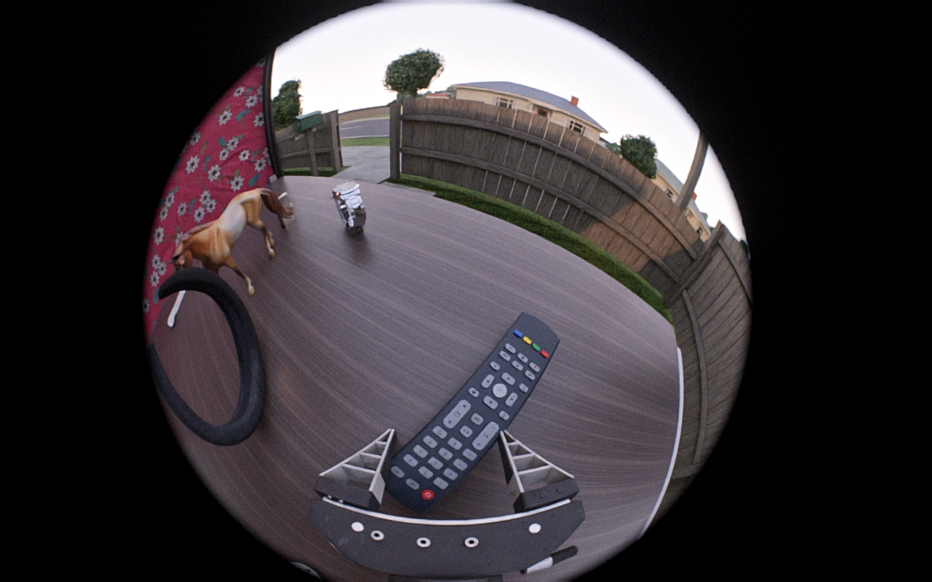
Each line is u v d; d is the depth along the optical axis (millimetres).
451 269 249
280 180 448
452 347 193
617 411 155
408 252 260
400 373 173
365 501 61
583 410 160
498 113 1279
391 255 254
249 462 78
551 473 83
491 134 1490
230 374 128
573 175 1429
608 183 1268
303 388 149
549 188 1633
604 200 1420
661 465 83
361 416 146
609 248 1743
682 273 1203
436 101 1353
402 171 2223
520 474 84
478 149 1676
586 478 112
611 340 212
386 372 172
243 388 113
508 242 294
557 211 1809
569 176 1460
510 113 1231
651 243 1344
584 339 210
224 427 55
